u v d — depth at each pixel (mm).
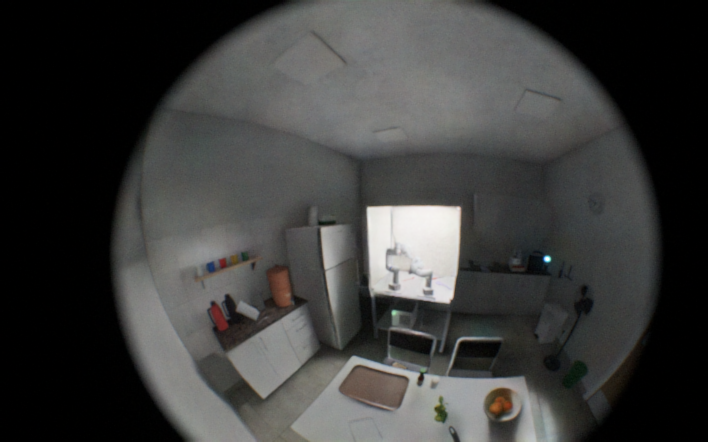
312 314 1908
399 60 544
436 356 1788
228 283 1081
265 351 1050
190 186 562
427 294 1748
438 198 2897
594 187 670
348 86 844
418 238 2373
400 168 2999
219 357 789
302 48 287
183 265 595
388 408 614
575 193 1089
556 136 833
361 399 684
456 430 416
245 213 1234
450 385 747
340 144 2210
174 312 446
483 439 307
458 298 2623
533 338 1599
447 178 2734
